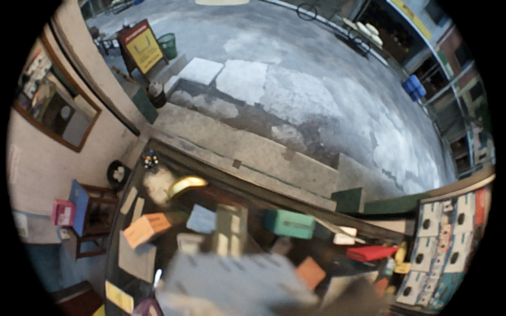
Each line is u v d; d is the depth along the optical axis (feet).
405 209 2.008
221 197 1.272
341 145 6.492
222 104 6.103
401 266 1.106
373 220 3.054
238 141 5.245
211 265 0.332
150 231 0.774
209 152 4.502
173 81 5.772
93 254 2.002
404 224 1.864
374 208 3.033
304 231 0.911
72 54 0.810
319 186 5.213
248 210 1.273
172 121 5.097
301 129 6.349
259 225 1.246
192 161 1.324
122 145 3.521
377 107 8.303
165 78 5.506
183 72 6.282
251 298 0.224
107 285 0.699
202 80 6.256
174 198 1.163
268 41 8.261
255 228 1.234
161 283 0.880
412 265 1.047
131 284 0.820
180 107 5.713
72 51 0.737
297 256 1.197
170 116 5.142
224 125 5.451
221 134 5.230
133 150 4.101
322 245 1.257
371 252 0.987
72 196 1.683
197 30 7.863
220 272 0.307
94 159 2.487
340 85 7.988
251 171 4.526
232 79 6.624
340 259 1.226
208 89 6.262
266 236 1.224
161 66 5.310
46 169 0.903
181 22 8.223
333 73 8.321
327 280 1.135
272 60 7.558
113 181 3.179
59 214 1.073
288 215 0.930
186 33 7.646
